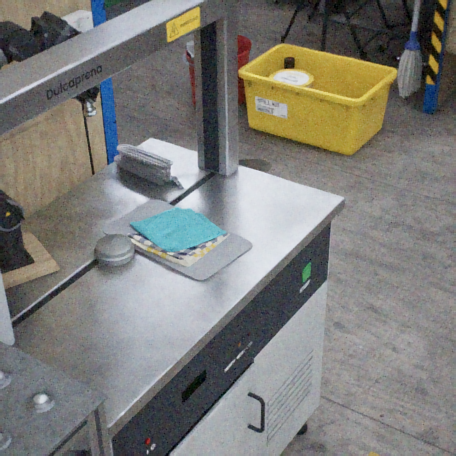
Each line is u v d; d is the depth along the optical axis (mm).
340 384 2510
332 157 3646
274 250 1787
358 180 3483
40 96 1414
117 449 1468
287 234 1835
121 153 2075
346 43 4713
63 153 2163
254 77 3680
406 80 3985
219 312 1620
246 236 1831
